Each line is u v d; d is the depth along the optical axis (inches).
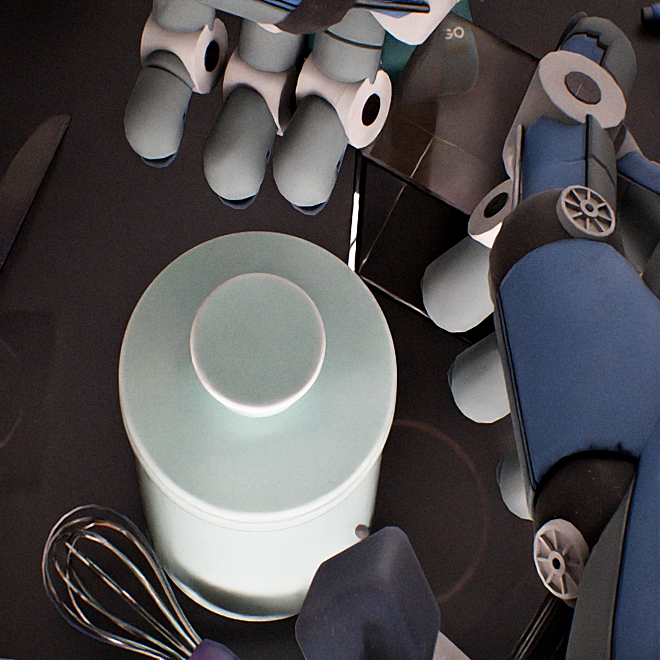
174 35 24.06
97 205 29.75
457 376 22.92
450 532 27.17
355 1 19.61
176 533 24.93
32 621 26.25
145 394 24.12
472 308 22.02
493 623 26.49
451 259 22.06
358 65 22.73
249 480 23.57
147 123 23.79
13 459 27.49
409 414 28.10
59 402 27.99
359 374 24.36
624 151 20.60
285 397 23.50
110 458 27.56
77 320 28.70
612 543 15.10
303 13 19.24
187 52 23.94
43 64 31.12
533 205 17.83
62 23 31.57
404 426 28.00
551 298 16.97
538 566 15.97
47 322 28.66
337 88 22.93
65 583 26.55
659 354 16.22
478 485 27.56
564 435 16.05
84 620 25.99
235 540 24.17
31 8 31.72
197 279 24.98
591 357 16.26
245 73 23.97
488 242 21.82
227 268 25.08
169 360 24.32
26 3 31.77
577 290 16.87
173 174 30.10
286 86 23.74
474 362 22.77
